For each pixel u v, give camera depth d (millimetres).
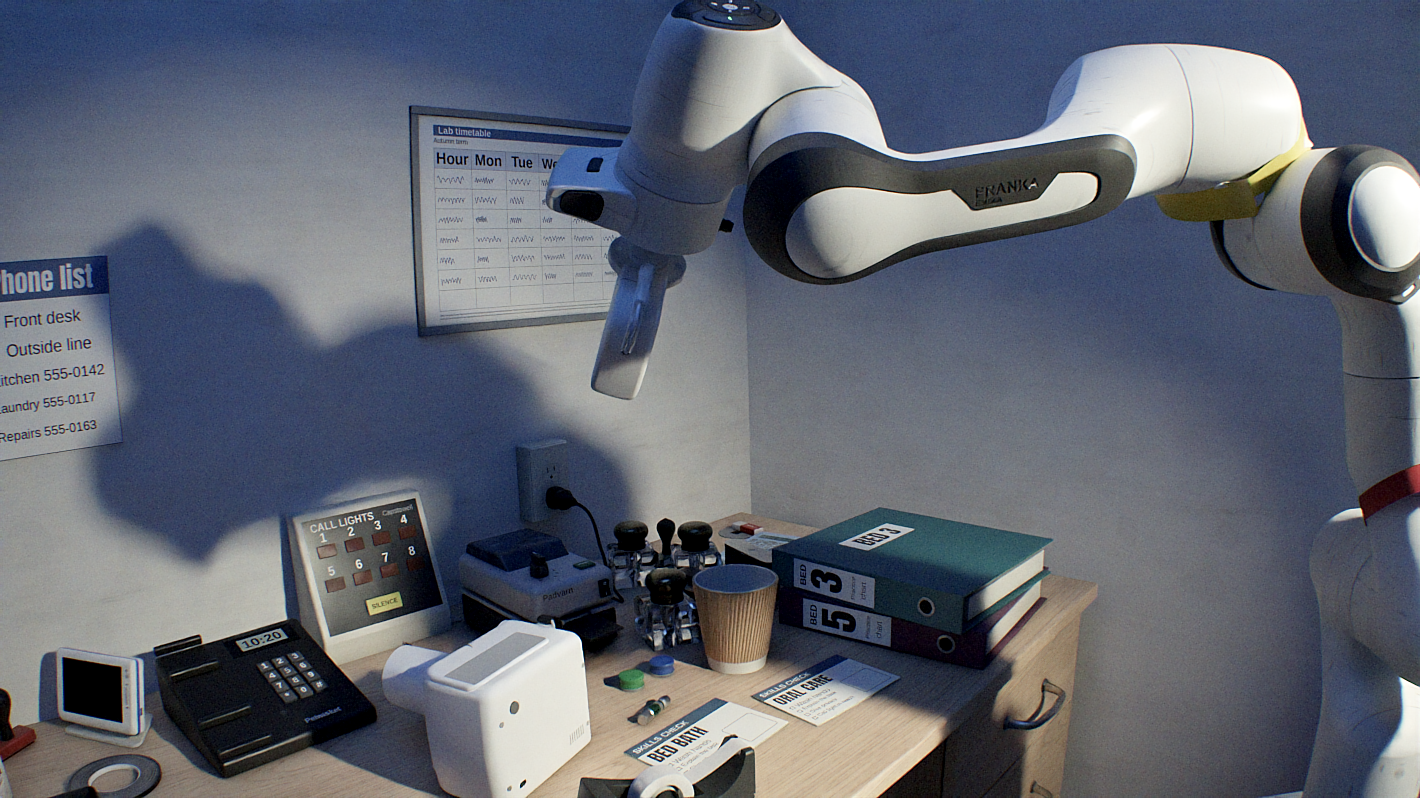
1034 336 1311
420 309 1189
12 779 695
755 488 1747
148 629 932
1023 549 1116
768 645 1034
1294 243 531
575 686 831
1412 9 860
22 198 798
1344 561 631
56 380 842
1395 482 547
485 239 1264
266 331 1034
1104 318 1229
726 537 1557
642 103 570
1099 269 1225
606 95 1414
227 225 984
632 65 1450
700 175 589
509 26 1262
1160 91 526
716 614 999
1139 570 1227
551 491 1321
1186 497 1168
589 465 1445
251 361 1022
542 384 1364
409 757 826
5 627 802
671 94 549
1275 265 567
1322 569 664
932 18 1356
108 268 881
